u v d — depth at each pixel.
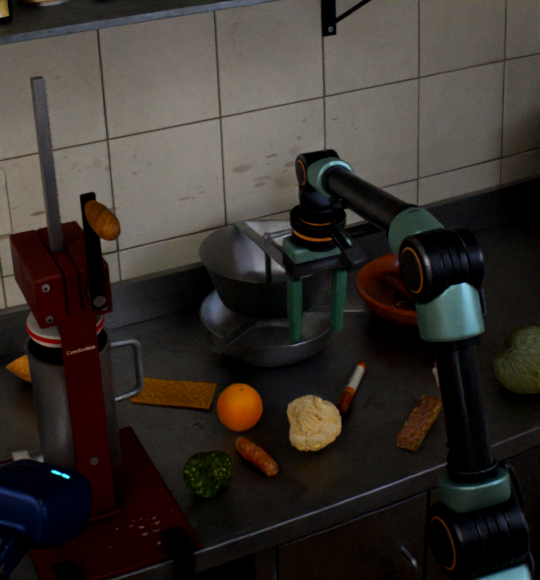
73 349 1.122
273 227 1.609
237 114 1.660
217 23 1.603
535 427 1.298
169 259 1.680
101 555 1.132
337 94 1.721
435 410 1.332
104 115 1.574
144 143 1.610
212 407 1.418
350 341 1.556
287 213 1.742
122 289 1.640
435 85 1.790
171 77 1.598
